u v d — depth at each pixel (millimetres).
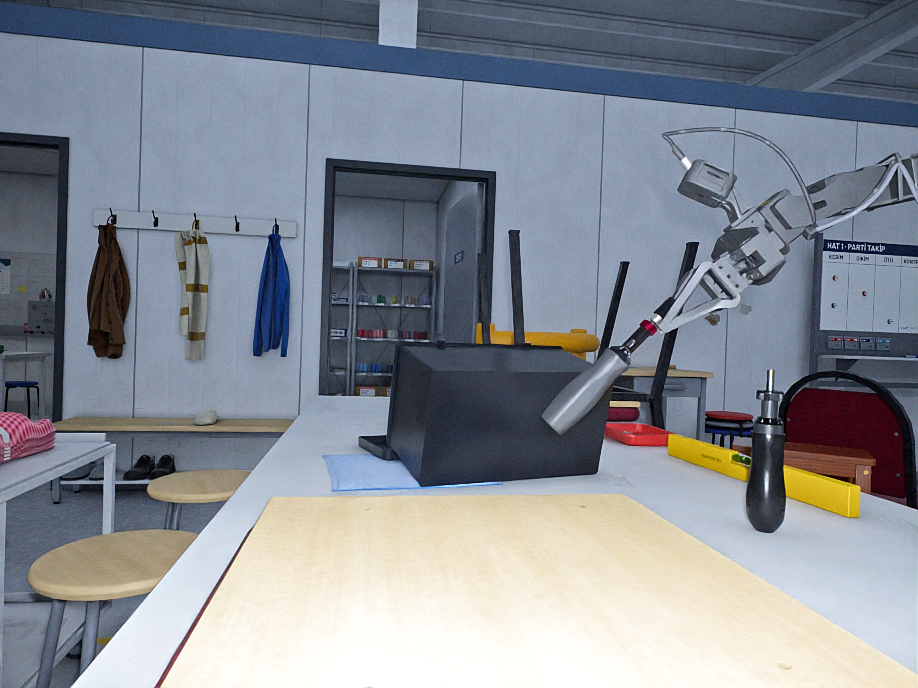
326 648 289
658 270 4218
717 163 4275
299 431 1257
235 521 649
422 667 275
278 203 3799
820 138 4402
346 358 7669
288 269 3816
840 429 2098
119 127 3643
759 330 4352
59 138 3580
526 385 845
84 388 3638
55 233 7101
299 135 3812
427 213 7800
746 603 356
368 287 7697
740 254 555
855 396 2039
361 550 422
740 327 4327
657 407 1556
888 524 721
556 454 895
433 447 810
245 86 3755
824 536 666
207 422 3473
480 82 3992
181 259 3664
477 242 4116
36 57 3563
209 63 3718
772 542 639
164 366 3708
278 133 3791
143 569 1098
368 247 7687
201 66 3711
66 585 1020
